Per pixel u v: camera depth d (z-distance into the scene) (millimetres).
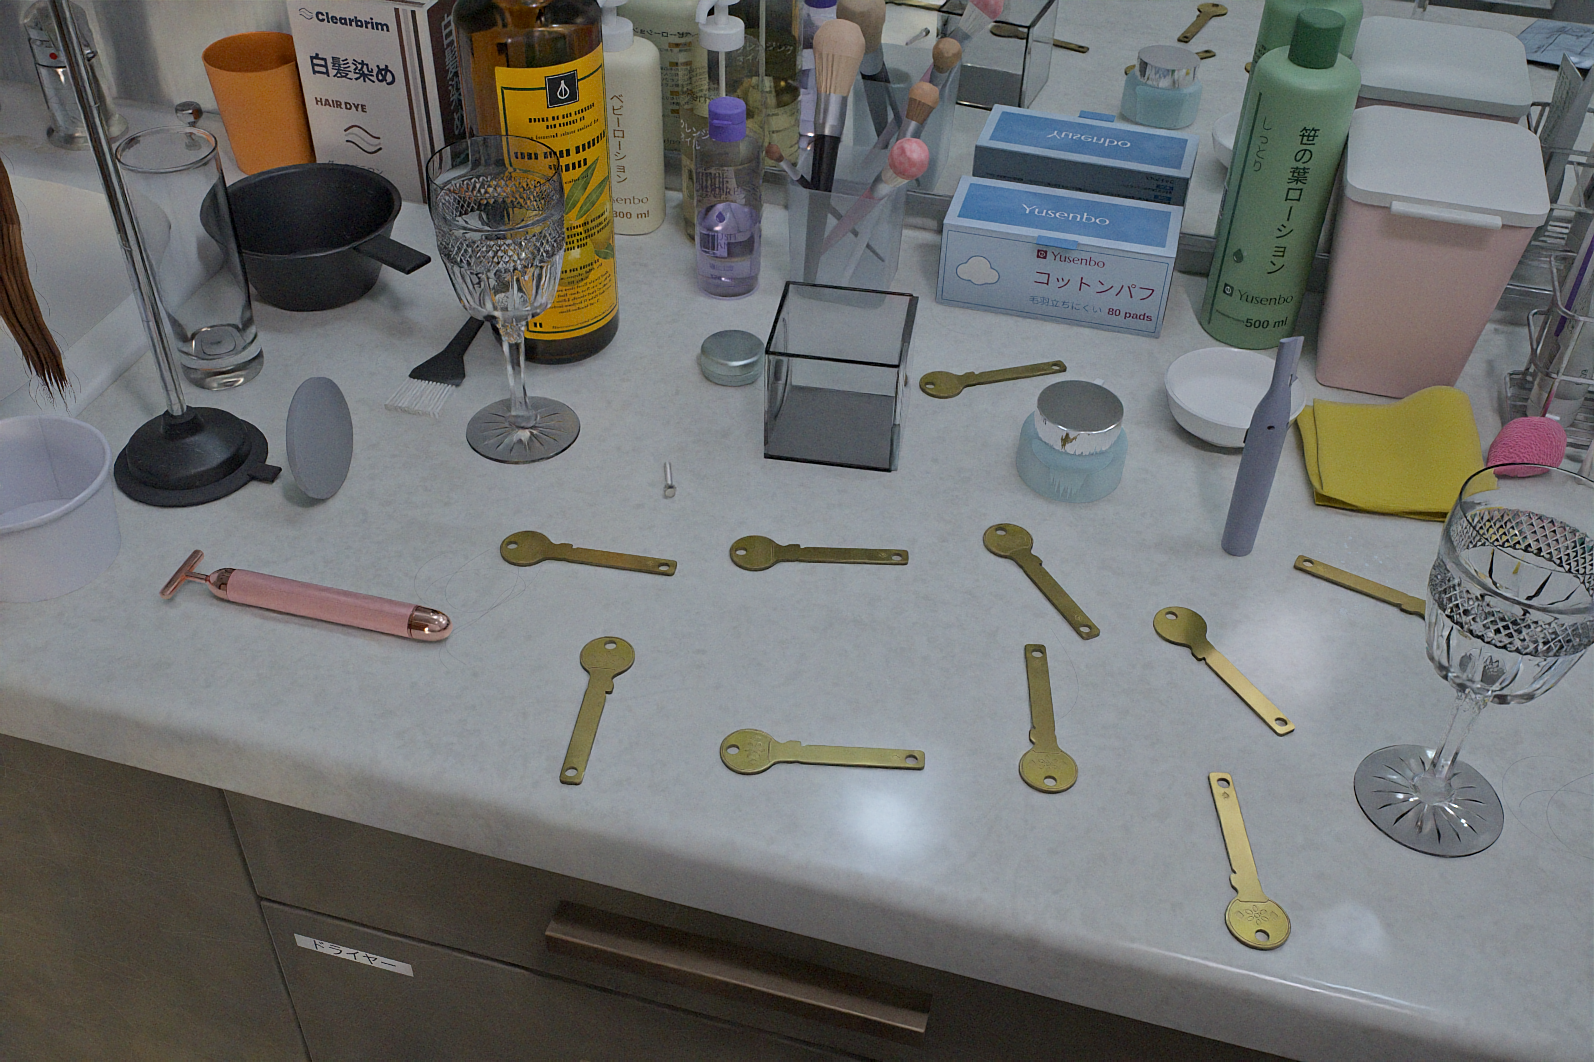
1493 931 687
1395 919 690
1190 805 736
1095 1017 761
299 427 846
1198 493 914
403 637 808
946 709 779
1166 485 919
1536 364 924
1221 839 721
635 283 1074
